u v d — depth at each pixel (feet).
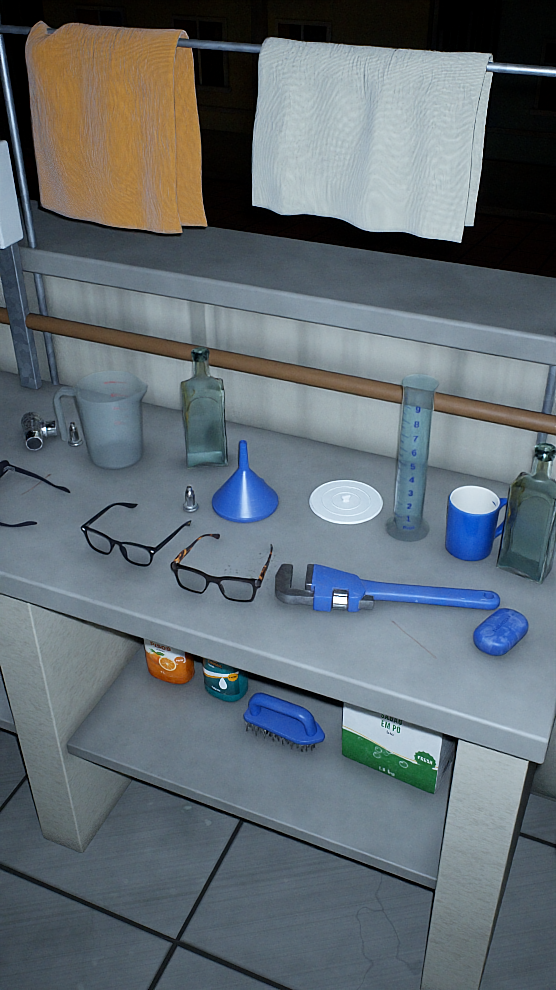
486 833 4.668
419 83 4.171
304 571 4.892
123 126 4.825
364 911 6.160
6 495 5.463
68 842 6.495
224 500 5.267
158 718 6.092
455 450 5.570
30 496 5.453
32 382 6.454
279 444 5.889
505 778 4.401
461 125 4.200
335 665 4.347
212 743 5.924
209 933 6.042
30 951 5.956
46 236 6.115
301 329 5.546
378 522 5.229
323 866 6.426
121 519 5.267
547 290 5.362
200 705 6.179
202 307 5.743
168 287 5.664
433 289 5.385
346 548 5.044
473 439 5.480
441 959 5.429
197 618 4.609
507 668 4.324
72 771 6.093
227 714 6.115
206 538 5.123
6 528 5.207
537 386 5.140
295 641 4.476
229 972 5.840
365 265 5.681
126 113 4.789
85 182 5.105
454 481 5.547
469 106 4.138
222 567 4.923
